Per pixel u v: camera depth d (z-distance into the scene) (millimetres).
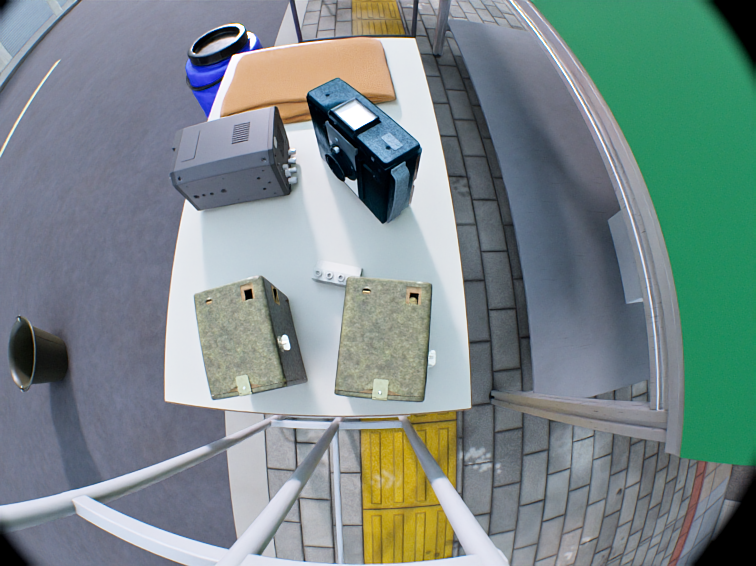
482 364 938
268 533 187
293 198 497
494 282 1013
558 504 760
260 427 643
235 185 434
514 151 894
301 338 433
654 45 181
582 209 828
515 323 970
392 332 315
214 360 313
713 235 172
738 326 134
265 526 194
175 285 463
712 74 115
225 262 470
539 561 682
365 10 1551
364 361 308
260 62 587
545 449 839
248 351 315
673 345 235
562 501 762
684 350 211
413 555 750
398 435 885
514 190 852
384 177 355
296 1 1639
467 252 1047
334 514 810
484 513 786
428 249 463
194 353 430
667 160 226
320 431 898
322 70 566
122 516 148
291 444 886
